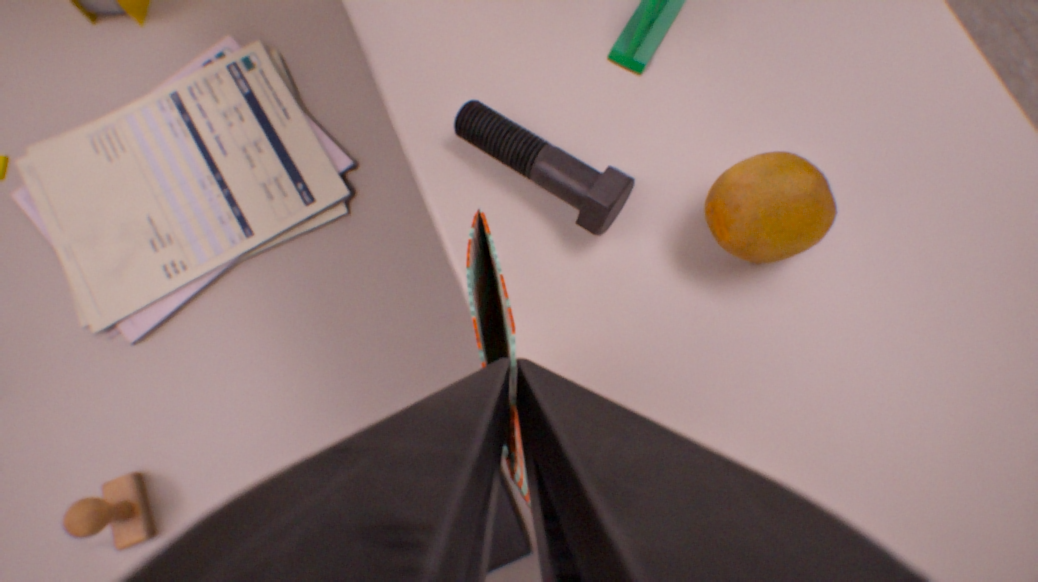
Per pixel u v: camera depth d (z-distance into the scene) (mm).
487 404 76
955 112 295
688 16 308
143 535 513
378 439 62
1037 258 276
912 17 308
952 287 272
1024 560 244
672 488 51
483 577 78
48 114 631
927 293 272
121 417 554
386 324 577
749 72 300
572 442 63
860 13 309
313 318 578
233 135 613
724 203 245
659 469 55
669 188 284
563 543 76
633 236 278
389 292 585
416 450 59
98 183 599
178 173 603
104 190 597
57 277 587
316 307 581
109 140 611
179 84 628
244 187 599
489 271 156
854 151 289
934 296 271
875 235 278
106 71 645
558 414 72
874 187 284
